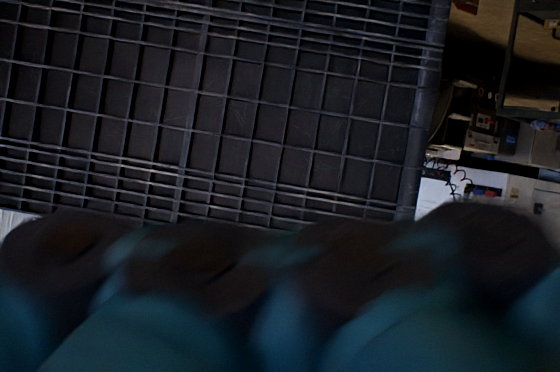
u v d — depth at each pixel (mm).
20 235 86
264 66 2214
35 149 2228
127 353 67
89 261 81
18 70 2262
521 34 5866
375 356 69
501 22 5560
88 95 2254
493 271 79
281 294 77
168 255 81
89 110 2255
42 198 2267
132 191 2209
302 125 2225
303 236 83
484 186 6923
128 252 82
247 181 2237
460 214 88
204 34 2192
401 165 2169
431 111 2166
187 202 2201
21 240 85
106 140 2254
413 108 2167
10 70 2221
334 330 75
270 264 79
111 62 2249
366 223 85
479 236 83
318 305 74
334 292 75
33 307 79
